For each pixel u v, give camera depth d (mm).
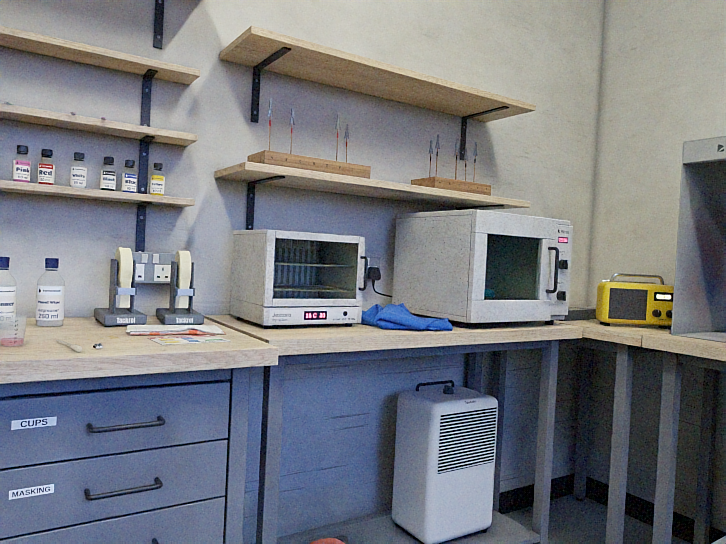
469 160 2278
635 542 2280
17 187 1347
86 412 1059
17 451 1001
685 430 2330
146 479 1124
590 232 2725
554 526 2385
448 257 1756
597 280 2694
